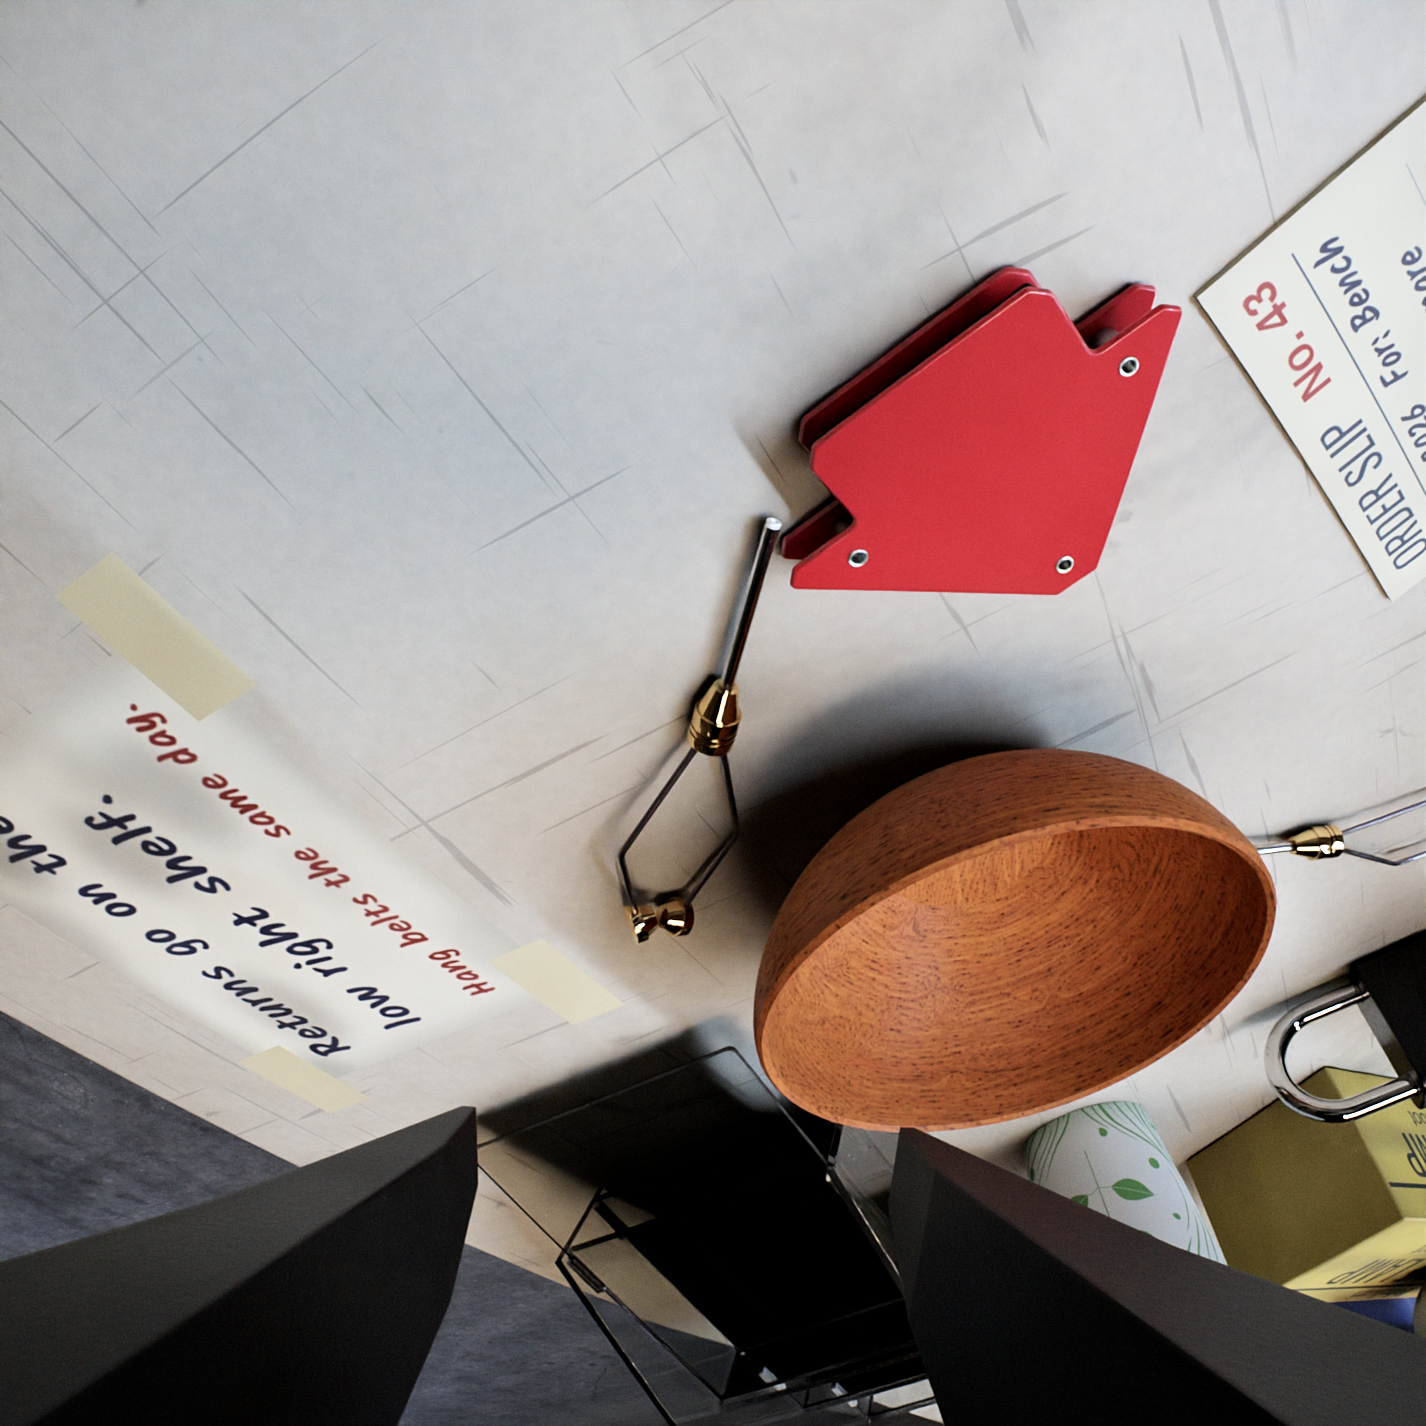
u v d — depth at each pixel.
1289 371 0.187
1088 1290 0.064
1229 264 0.173
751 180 0.157
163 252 0.152
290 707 0.216
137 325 0.159
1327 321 0.181
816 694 0.230
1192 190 0.164
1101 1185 0.363
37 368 0.161
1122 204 0.165
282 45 0.135
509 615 0.207
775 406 0.184
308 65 0.138
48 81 0.133
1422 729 0.266
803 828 0.259
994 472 0.183
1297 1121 0.404
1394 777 0.278
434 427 0.179
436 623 0.206
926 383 0.170
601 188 0.156
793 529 0.202
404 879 0.254
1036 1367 0.069
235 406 0.171
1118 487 0.188
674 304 0.170
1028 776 0.199
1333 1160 0.384
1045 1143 0.390
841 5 0.141
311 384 0.171
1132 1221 0.348
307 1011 0.287
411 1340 0.084
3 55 0.130
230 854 0.242
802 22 0.142
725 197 0.159
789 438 0.189
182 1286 0.054
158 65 0.134
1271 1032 0.351
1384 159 0.161
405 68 0.140
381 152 0.147
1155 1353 0.056
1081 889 0.267
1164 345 0.169
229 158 0.144
